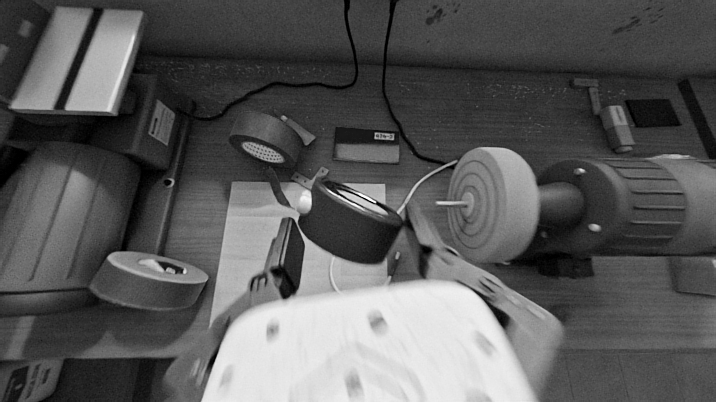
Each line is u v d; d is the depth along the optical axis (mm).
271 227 462
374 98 556
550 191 286
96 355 393
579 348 432
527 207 227
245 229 458
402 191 497
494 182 248
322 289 436
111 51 315
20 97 290
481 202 273
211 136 509
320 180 154
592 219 268
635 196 243
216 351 99
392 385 64
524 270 465
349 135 517
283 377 69
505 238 236
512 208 227
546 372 1204
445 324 75
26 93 292
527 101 575
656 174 255
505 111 564
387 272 451
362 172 504
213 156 497
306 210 140
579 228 283
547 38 533
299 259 146
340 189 167
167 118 455
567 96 585
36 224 312
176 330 408
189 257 441
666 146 560
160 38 535
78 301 327
